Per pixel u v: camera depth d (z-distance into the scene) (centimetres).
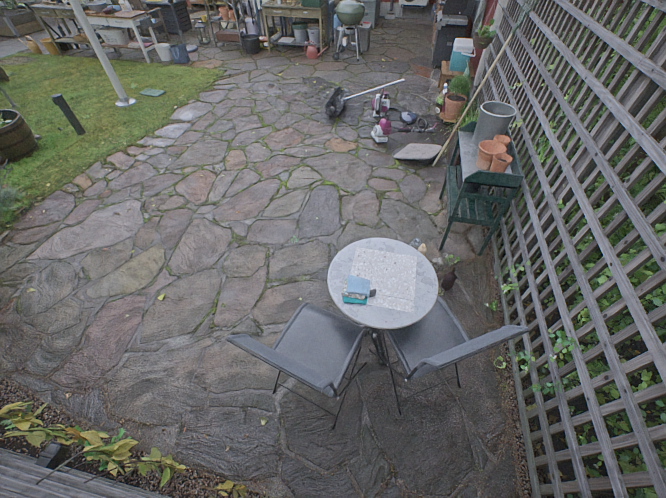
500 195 252.7
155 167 376.4
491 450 181.9
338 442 184.2
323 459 178.5
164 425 189.7
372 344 225.6
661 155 123.7
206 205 329.4
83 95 516.1
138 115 468.8
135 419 191.8
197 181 358.3
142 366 213.9
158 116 465.7
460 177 272.4
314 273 269.2
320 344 173.0
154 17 744.7
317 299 251.4
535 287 200.3
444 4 533.3
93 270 270.1
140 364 214.8
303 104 499.6
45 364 214.5
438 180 362.3
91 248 287.2
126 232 301.4
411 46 712.6
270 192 345.0
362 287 166.4
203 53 668.8
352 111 483.4
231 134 432.3
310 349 171.3
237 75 583.8
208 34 768.8
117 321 237.0
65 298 250.9
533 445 184.4
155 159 388.8
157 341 226.4
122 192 343.5
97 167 376.2
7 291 254.6
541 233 204.8
